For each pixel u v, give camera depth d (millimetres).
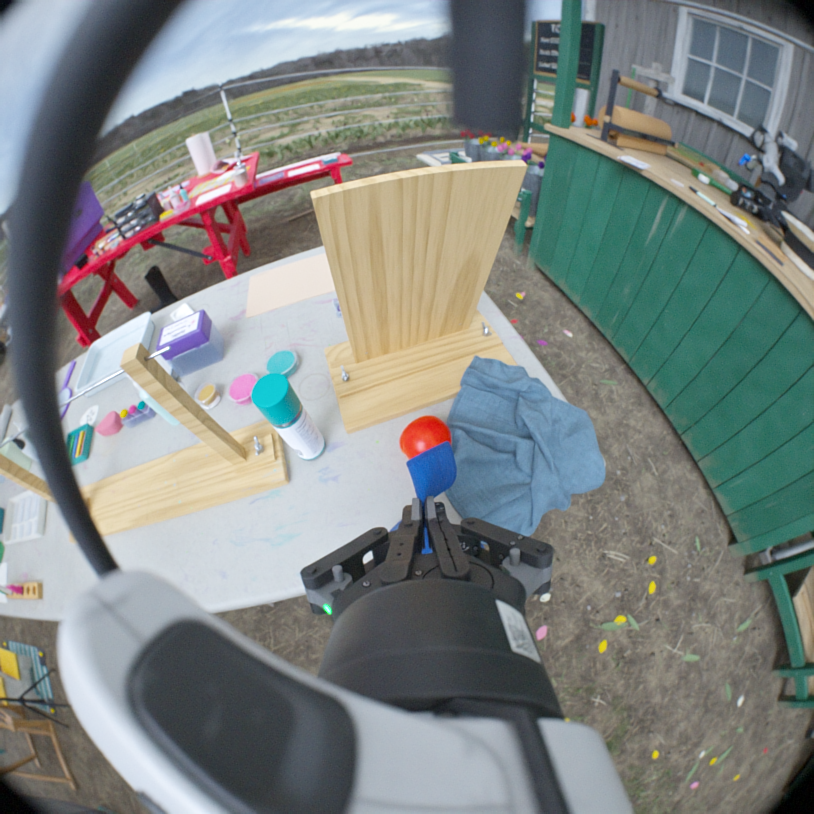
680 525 932
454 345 508
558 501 390
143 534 379
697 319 852
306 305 630
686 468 1056
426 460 223
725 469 842
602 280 1288
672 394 1075
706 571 800
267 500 410
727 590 724
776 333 536
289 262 736
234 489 404
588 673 708
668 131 881
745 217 644
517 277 1792
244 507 405
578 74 1156
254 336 594
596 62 975
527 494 389
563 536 996
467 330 525
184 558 361
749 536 711
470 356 503
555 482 372
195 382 542
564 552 964
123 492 402
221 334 609
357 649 67
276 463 423
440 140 3749
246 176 1223
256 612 912
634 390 1300
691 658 621
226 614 901
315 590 132
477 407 463
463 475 402
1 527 343
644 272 1030
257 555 367
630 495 1039
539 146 1663
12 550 322
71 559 340
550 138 1159
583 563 932
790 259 492
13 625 615
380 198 234
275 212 2655
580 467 399
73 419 522
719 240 642
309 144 3947
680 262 840
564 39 703
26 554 325
